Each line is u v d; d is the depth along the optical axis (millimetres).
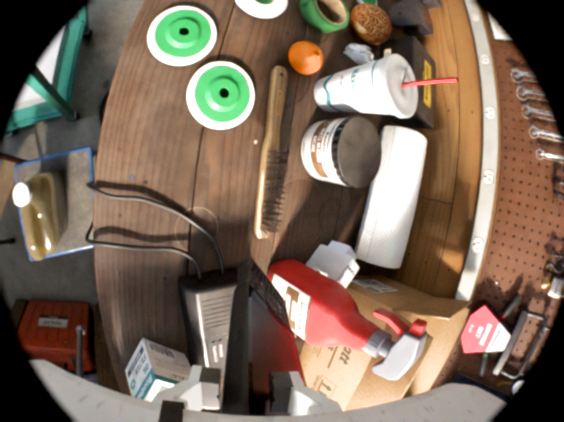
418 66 444
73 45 585
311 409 86
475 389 69
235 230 399
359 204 554
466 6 416
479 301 483
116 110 261
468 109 509
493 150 444
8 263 704
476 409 57
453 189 567
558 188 296
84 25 584
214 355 354
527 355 327
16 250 738
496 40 377
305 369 527
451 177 571
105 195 270
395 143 480
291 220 456
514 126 402
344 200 523
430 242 621
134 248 303
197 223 356
